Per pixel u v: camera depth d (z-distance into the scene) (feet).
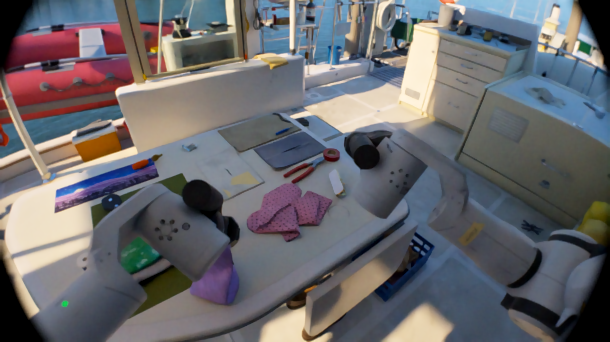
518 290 1.018
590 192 4.814
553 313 0.836
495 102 5.994
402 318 4.060
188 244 0.986
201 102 4.926
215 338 3.754
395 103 10.196
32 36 8.162
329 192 2.851
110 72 7.340
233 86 5.144
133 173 2.976
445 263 4.846
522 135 5.727
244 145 3.471
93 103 7.386
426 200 6.144
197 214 1.094
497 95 5.903
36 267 1.967
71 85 6.725
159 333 1.703
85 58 7.088
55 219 2.398
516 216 5.773
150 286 1.964
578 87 7.500
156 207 1.004
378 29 13.772
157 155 3.176
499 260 1.031
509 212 5.872
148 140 4.679
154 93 4.347
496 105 5.998
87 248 2.180
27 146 3.665
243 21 4.893
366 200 1.235
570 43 11.721
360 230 2.471
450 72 8.035
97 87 7.175
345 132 8.403
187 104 4.786
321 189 2.883
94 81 7.098
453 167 1.096
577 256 0.889
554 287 0.883
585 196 4.925
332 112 9.440
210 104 5.051
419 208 5.942
